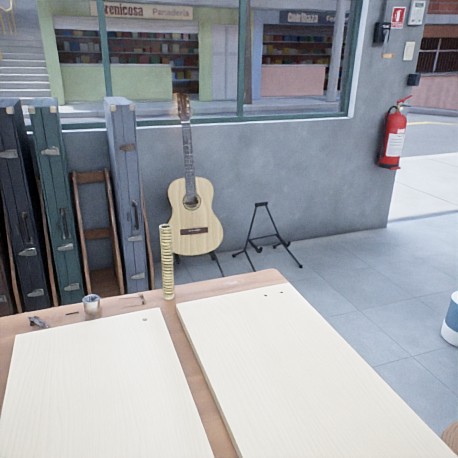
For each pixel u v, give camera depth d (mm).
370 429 569
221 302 849
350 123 2942
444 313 2310
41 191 2208
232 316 804
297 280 2620
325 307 2346
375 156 3128
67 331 757
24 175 1928
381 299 2430
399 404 610
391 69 2894
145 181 2581
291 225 3096
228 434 579
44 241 2347
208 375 657
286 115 2812
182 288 931
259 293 882
